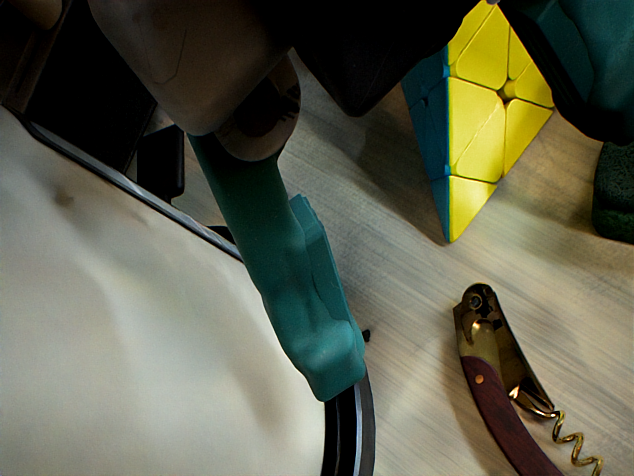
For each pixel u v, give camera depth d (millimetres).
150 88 95
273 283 142
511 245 250
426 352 262
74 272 138
